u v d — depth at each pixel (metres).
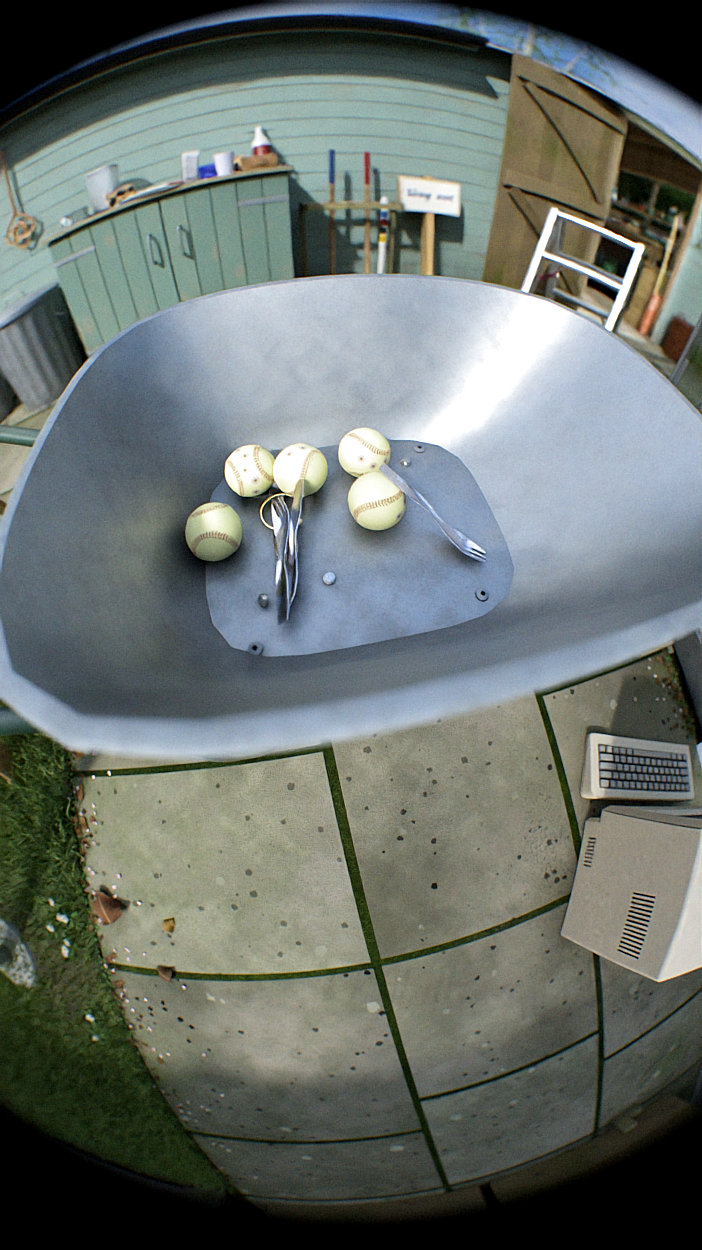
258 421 0.542
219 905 0.555
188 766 0.677
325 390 0.533
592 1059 0.312
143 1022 0.390
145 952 0.485
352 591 0.467
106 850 0.580
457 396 0.555
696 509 0.313
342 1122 0.278
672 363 1.774
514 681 0.165
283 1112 0.290
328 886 0.585
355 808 0.653
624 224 1.598
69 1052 0.269
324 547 0.494
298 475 0.475
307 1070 0.372
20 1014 0.270
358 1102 0.320
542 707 0.737
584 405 0.441
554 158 0.723
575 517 0.448
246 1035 0.412
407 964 0.509
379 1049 0.407
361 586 0.470
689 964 0.221
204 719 0.163
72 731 0.149
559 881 0.571
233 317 0.428
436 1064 0.377
